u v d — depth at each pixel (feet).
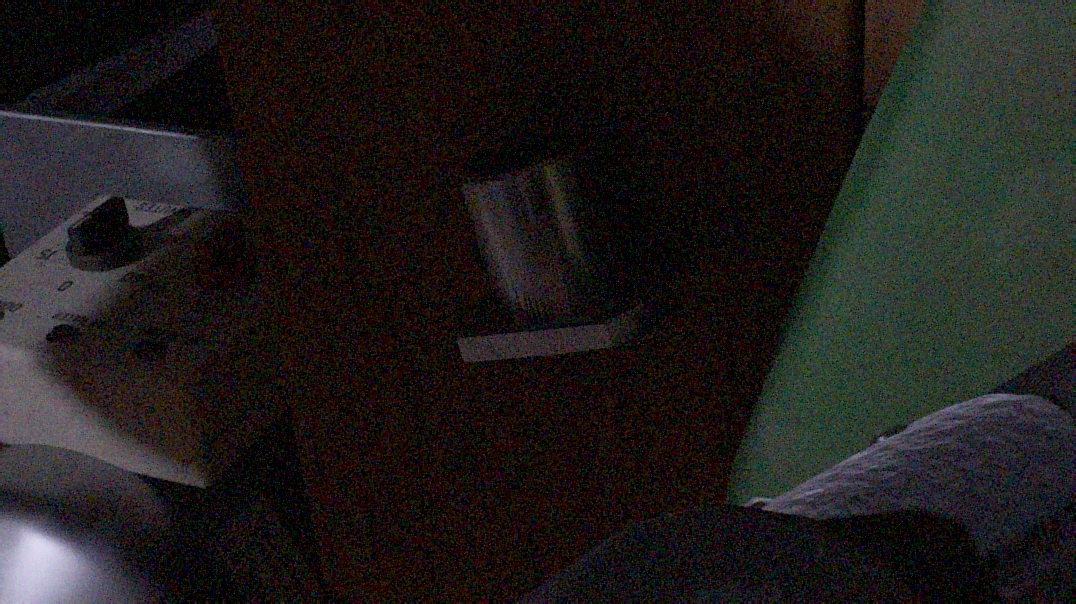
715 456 1.148
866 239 0.823
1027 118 0.745
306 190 1.179
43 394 2.684
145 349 2.599
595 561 0.214
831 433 0.886
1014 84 0.741
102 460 2.708
